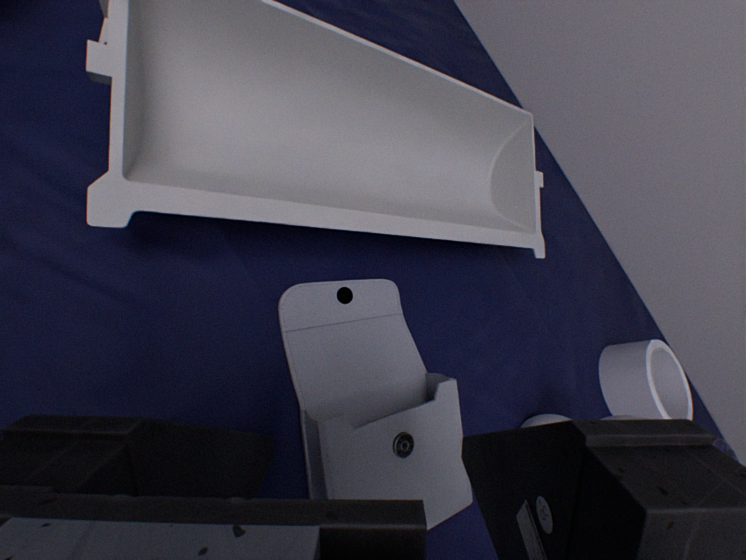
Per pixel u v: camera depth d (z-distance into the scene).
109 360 0.161
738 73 0.321
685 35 0.335
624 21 0.362
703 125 0.356
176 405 0.169
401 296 0.264
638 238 0.452
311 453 0.177
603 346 0.392
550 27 0.412
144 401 0.163
